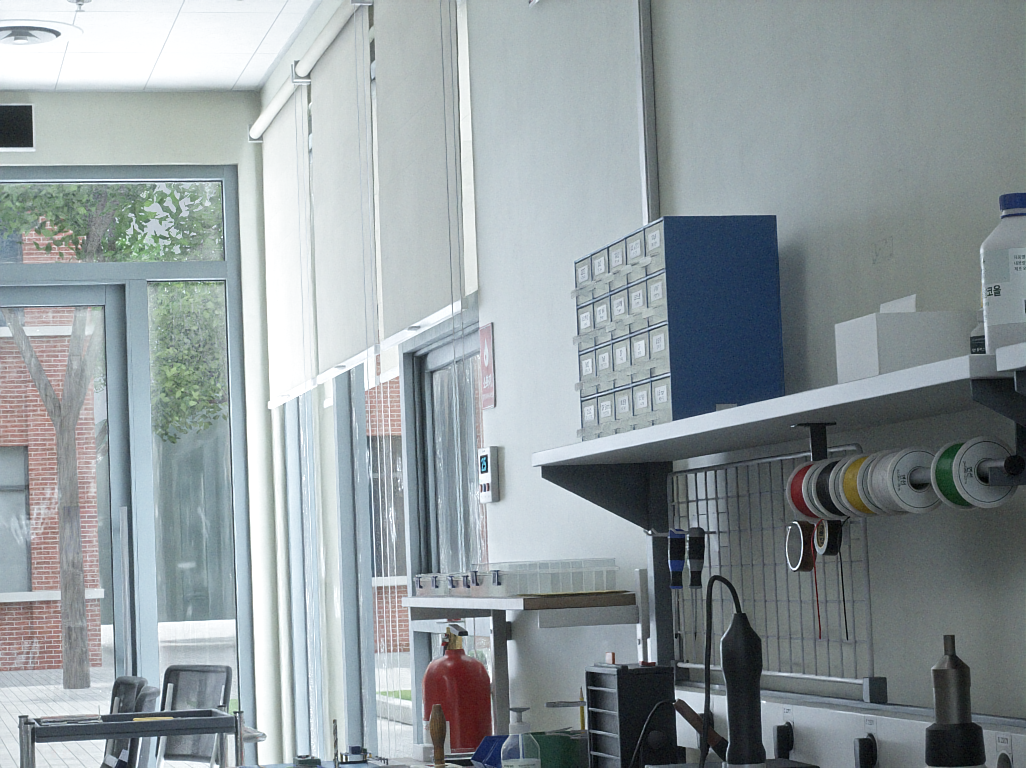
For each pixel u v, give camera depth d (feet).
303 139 25.798
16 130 28.848
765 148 12.286
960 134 10.016
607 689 11.591
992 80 9.709
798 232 11.861
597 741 11.900
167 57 27.534
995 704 9.821
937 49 10.218
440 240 19.490
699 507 13.456
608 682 11.685
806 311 11.781
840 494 9.515
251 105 29.611
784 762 9.834
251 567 29.266
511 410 17.611
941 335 9.153
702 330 11.627
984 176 9.803
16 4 24.738
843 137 11.263
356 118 23.047
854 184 11.147
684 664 13.174
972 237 9.927
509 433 17.686
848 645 11.355
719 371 11.630
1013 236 8.300
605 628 15.348
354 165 23.183
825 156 11.489
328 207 24.638
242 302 29.480
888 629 10.883
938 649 10.356
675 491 13.872
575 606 14.142
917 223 10.463
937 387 8.309
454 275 19.022
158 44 26.849
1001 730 9.102
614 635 15.154
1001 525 9.727
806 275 11.769
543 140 16.546
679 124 13.638
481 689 17.896
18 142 28.842
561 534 16.335
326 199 24.743
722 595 13.109
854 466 9.461
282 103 27.020
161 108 29.379
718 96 12.975
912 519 10.592
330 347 24.696
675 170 13.729
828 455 11.544
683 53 13.538
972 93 9.894
